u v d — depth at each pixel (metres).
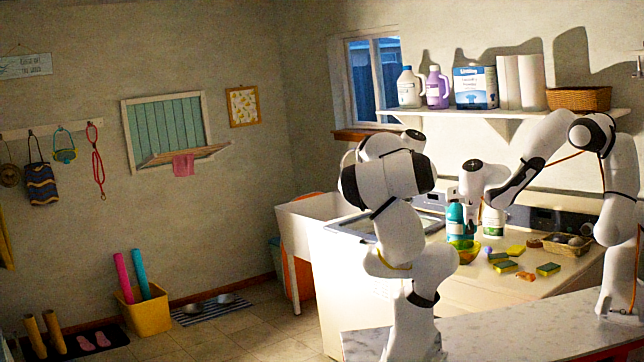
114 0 3.248
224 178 3.915
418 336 1.338
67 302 3.196
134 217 3.506
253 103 4.035
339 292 2.634
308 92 3.932
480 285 1.856
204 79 3.804
